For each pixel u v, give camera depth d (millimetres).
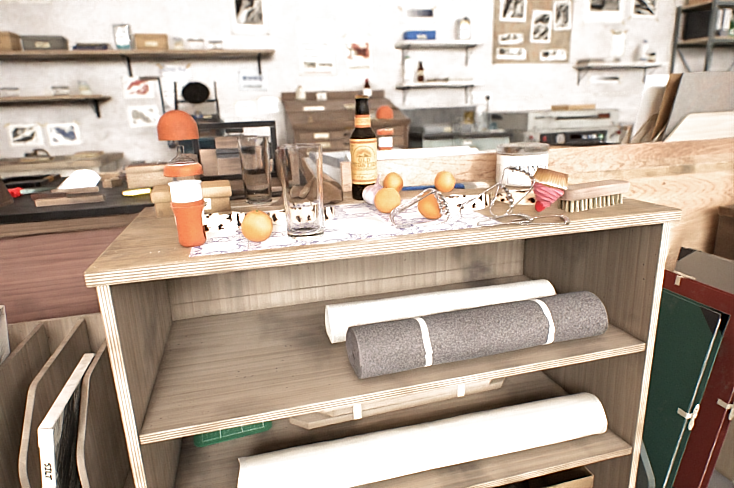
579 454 1041
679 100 1513
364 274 1285
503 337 932
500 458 1037
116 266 685
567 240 1201
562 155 1410
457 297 1082
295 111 3371
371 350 868
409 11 3775
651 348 994
